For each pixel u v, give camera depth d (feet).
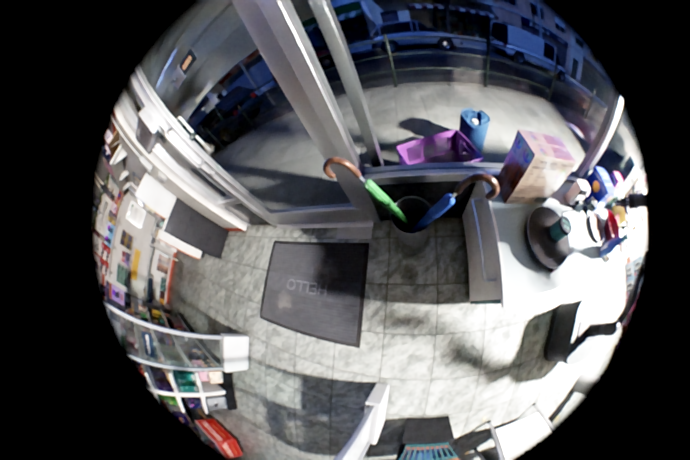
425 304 3.232
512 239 1.732
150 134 1.019
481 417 1.386
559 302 2.075
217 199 4.186
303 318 3.642
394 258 3.863
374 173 2.880
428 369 2.532
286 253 4.615
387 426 1.896
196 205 3.901
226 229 5.796
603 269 0.776
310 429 1.945
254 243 5.173
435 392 2.196
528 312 2.377
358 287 3.731
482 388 1.892
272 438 1.497
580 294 1.776
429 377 2.429
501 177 1.980
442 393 2.137
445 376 2.345
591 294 1.503
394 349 2.928
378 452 1.338
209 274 5.213
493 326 2.565
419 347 2.828
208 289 4.866
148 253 4.560
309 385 2.757
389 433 1.750
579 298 1.747
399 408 2.153
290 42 0.917
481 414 1.448
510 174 1.712
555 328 1.702
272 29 0.723
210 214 4.481
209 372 2.178
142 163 1.410
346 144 2.214
